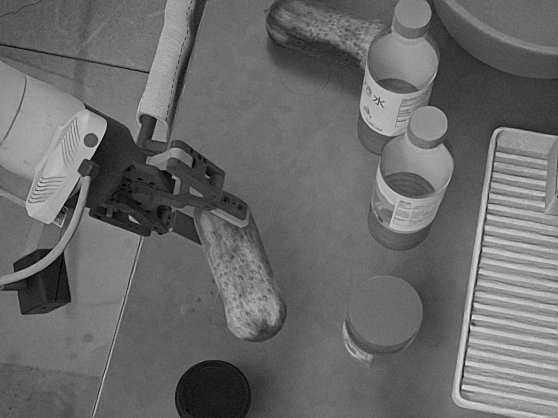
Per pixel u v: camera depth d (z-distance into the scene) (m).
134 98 1.905
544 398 0.887
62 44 1.941
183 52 1.081
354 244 0.936
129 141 0.732
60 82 1.915
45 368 1.745
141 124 1.083
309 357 0.903
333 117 0.976
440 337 0.908
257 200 0.949
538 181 0.937
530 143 0.960
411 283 0.924
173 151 0.722
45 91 0.693
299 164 0.960
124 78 1.918
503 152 0.960
